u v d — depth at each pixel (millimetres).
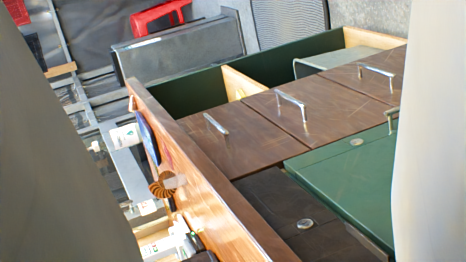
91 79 4389
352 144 1019
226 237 955
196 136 1220
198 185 1057
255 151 1083
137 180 2216
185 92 1788
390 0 1778
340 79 1367
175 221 1662
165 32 3268
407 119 68
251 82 1574
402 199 75
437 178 50
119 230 78
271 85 1894
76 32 4313
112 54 3078
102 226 66
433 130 51
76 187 59
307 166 981
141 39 3224
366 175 907
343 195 864
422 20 55
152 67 3122
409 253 70
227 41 3239
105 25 4380
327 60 1712
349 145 1021
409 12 1706
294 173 980
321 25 2263
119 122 2968
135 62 3078
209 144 1164
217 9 3559
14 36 58
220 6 3423
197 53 3194
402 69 1340
